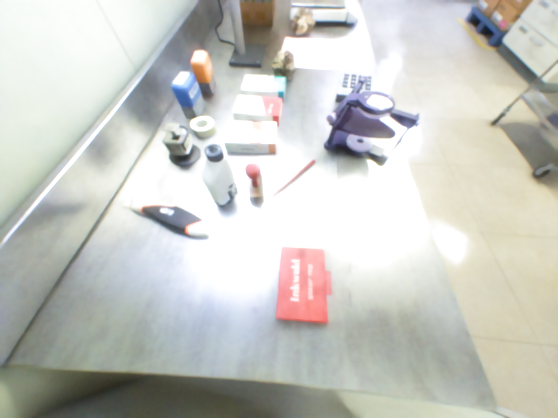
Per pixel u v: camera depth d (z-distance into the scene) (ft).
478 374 0.874
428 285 1.046
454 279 3.836
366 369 0.870
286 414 1.258
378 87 1.994
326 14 2.629
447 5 10.977
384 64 7.983
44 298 0.989
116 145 1.299
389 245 1.153
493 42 8.497
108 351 0.897
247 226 1.205
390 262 1.103
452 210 4.607
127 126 1.374
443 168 5.252
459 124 6.140
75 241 1.099
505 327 3.466
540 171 4.941
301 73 2.128
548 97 5.376
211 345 0.904
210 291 1.016
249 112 1.625
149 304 0.987
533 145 5.677
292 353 0.891
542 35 6.871
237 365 0.870
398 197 1.326
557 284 3.832
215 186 1.083
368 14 10.462
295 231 1.191
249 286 1.028
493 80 7.334
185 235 1.171
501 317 3.539
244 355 0.887
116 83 1.366
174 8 1.954
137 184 1.358
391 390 0.840
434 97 6.851
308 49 2.381
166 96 1.762
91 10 1.195
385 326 0.950
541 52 6.830
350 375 0.859
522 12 7.775
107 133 1.237
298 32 2.524
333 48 2.393
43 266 0.973
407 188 1.365
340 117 1.358
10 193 0.900
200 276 1.053
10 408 0.960
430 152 5.549
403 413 1.506
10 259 0.861
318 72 2.139
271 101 1.705
